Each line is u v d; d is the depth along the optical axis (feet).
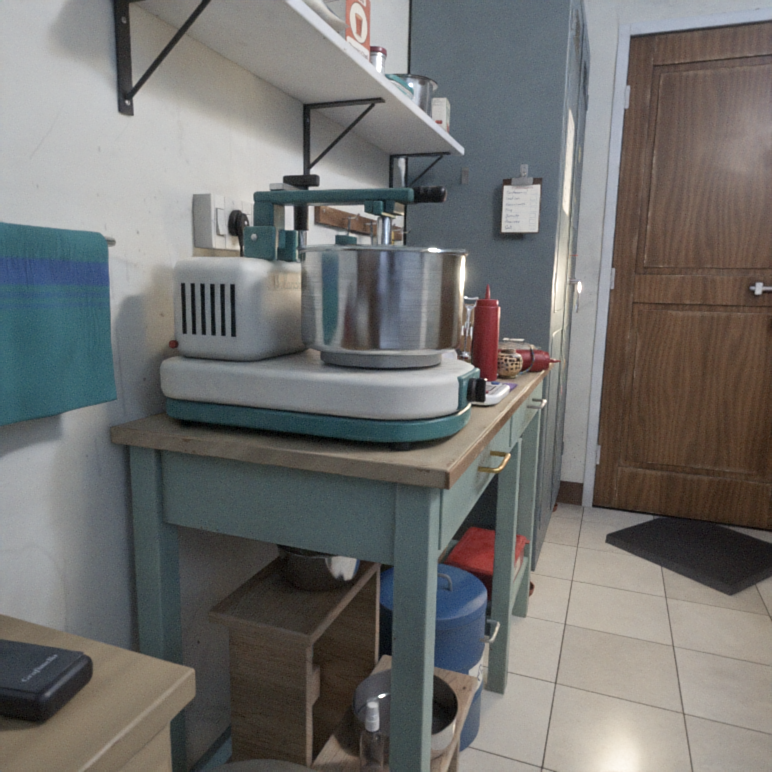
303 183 3.041
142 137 2.898
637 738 4.542
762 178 7.993
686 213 8.359
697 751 4.428
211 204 3.236
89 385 2.460
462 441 2.665
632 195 8.544
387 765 3.181
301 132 4.289
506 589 4.844
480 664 4.412
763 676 5.309
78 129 2.560
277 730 3.160
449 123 6.064
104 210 2.721
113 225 2.775
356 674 4.074
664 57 8.164
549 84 5.693
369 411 2.421
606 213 8.635
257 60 3.450
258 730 3.205
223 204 3.331
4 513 2.379
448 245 6.249
